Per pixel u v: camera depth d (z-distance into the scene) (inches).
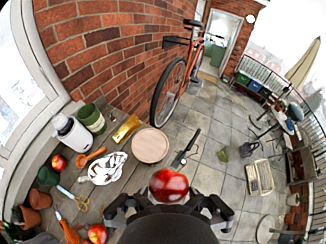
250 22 46.29
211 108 73.68
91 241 4.83
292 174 34.31
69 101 15.29
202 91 86.57
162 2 17.40
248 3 32.98
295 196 21.91
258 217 26.68
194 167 46.28
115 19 11.88
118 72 21.31
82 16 6.73
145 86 36.54
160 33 26.66
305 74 20.50
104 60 15.92
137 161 14.62
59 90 11.09
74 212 7.52
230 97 87.99
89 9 6.72
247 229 23.76
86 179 8.80
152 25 21.30
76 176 11.12
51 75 8.57
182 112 67.81
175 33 34.86
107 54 15.73
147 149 11.50
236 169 45.86
